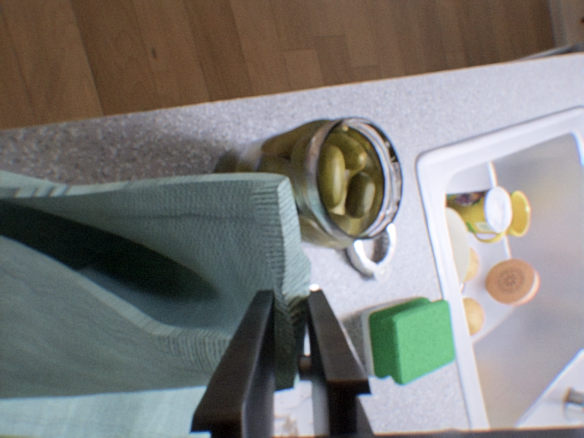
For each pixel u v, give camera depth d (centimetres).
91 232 30.7
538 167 90.1
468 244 78.9
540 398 70.0
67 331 15.8
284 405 41.0
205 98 139.6
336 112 47.5
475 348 87.3
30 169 30.5
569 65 82.5
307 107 45.2
